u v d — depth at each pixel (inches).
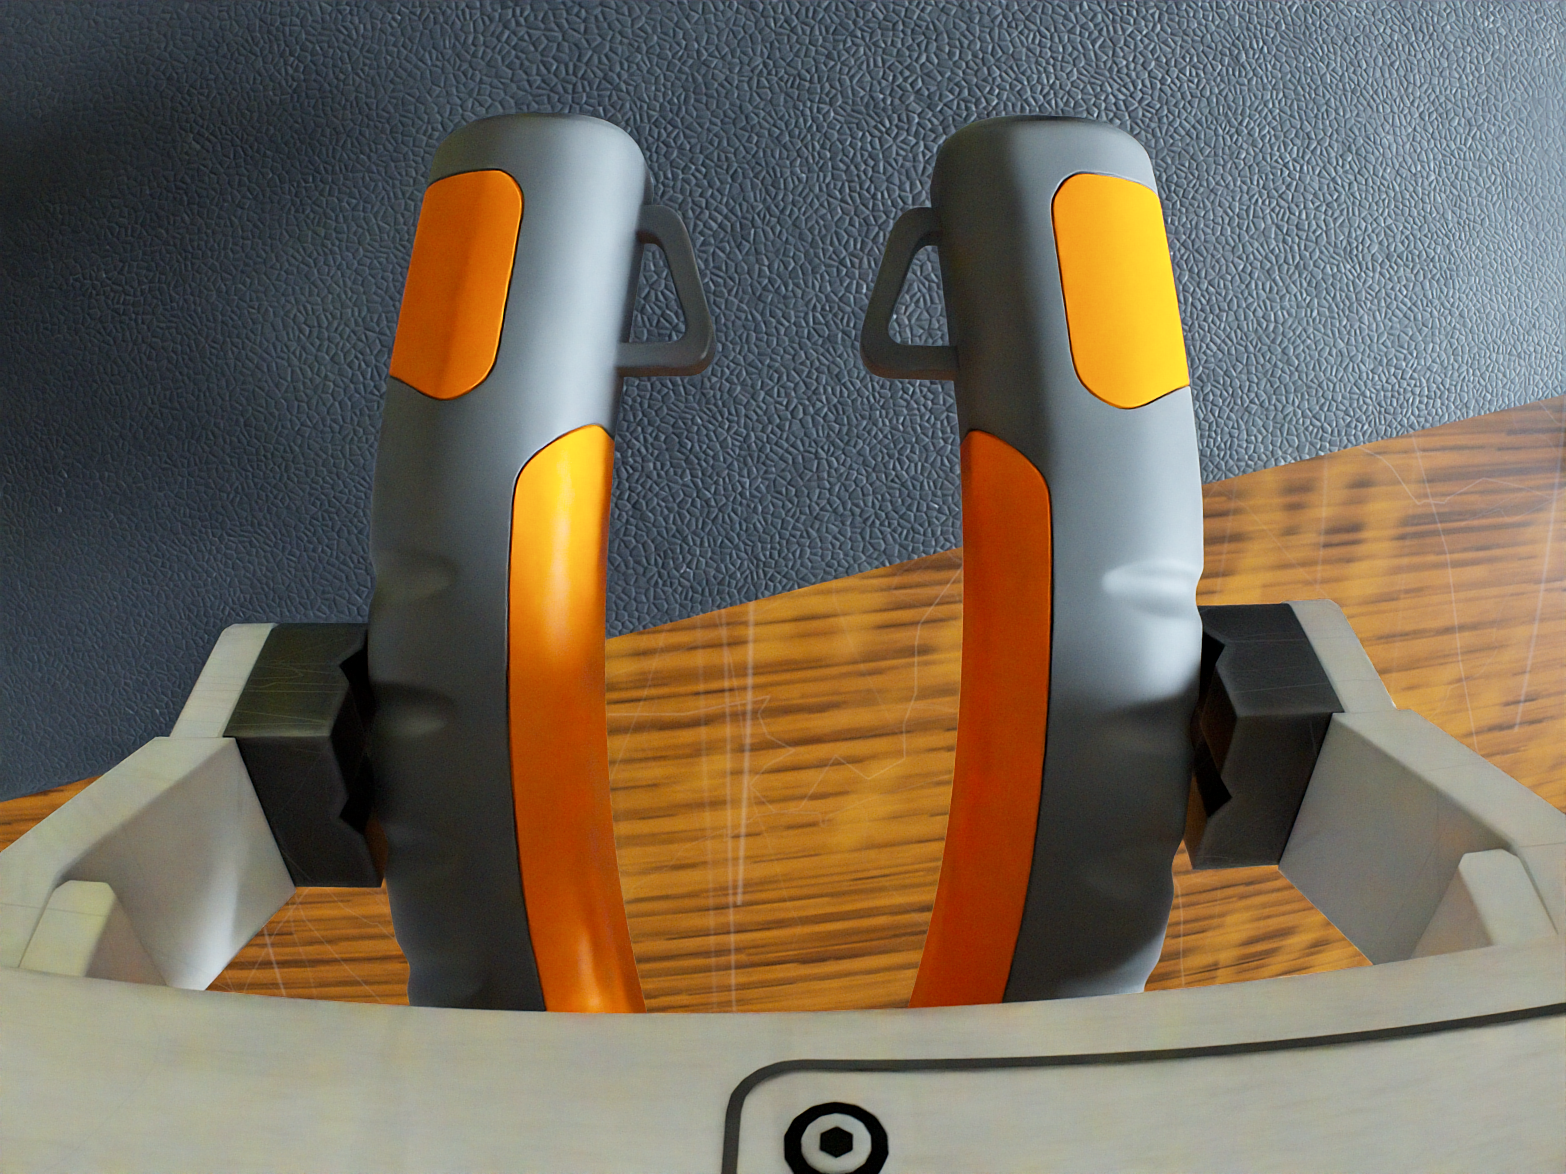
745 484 5.90
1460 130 5.39
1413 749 3.36
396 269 5.35
